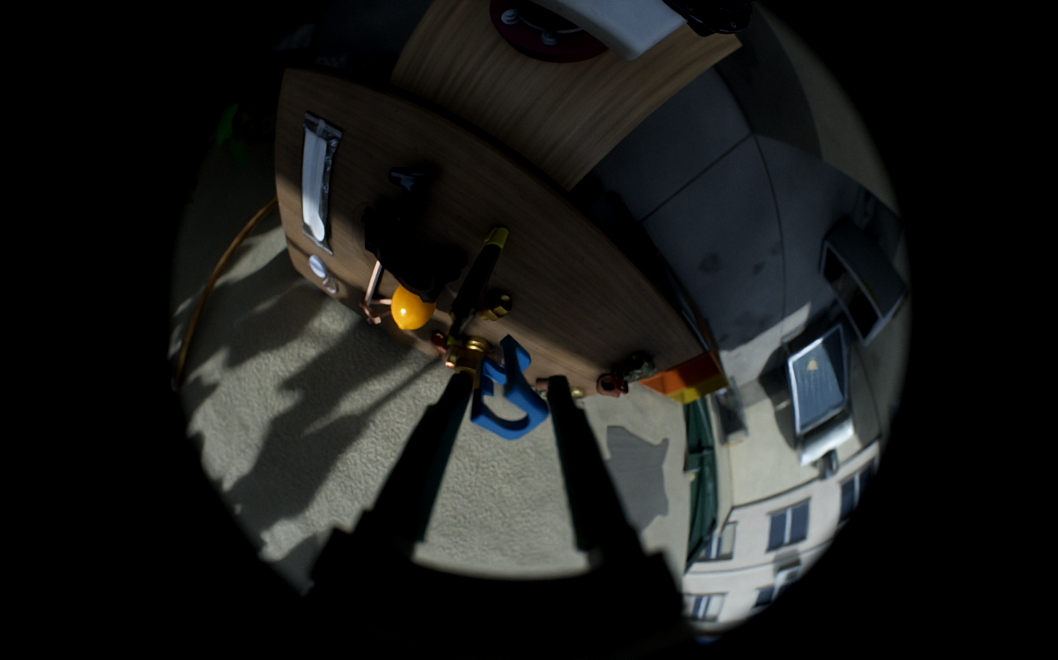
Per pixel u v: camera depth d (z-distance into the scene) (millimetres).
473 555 246
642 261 539
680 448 1048
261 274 212
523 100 213
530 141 261
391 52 337
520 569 262
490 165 158
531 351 379
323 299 340
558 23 89
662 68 138
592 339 331
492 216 196
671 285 661
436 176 165
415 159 151
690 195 794
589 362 390
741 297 1189
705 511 956
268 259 234
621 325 298
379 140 130
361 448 266
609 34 58
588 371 419
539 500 429
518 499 403
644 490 662
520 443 504
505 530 329
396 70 149
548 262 231
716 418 2171
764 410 1958
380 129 122
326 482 169
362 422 296
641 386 1062
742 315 1326
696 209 837
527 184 169
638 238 597
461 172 163
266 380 166
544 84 192
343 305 375
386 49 313
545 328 322
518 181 168
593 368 407
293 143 95
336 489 176
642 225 964
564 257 224
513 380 103
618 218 971
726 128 488
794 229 663
